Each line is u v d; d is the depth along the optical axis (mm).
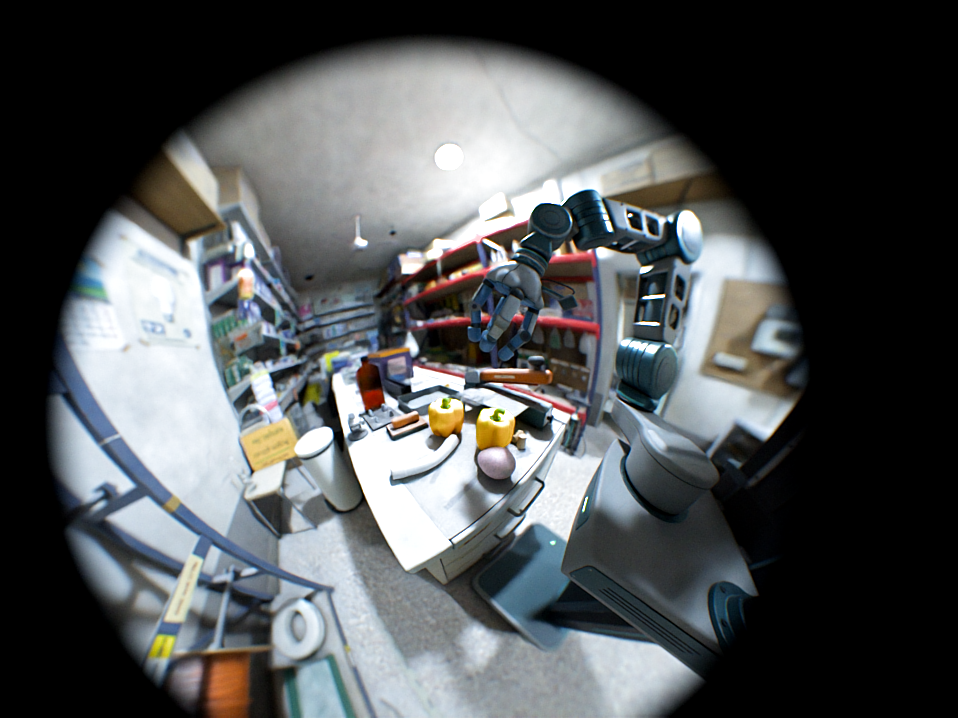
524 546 495
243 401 860
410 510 244
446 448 350
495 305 2143
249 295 454
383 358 835
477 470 313
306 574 497
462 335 3116
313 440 856
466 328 2943
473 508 238
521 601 270
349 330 4101
